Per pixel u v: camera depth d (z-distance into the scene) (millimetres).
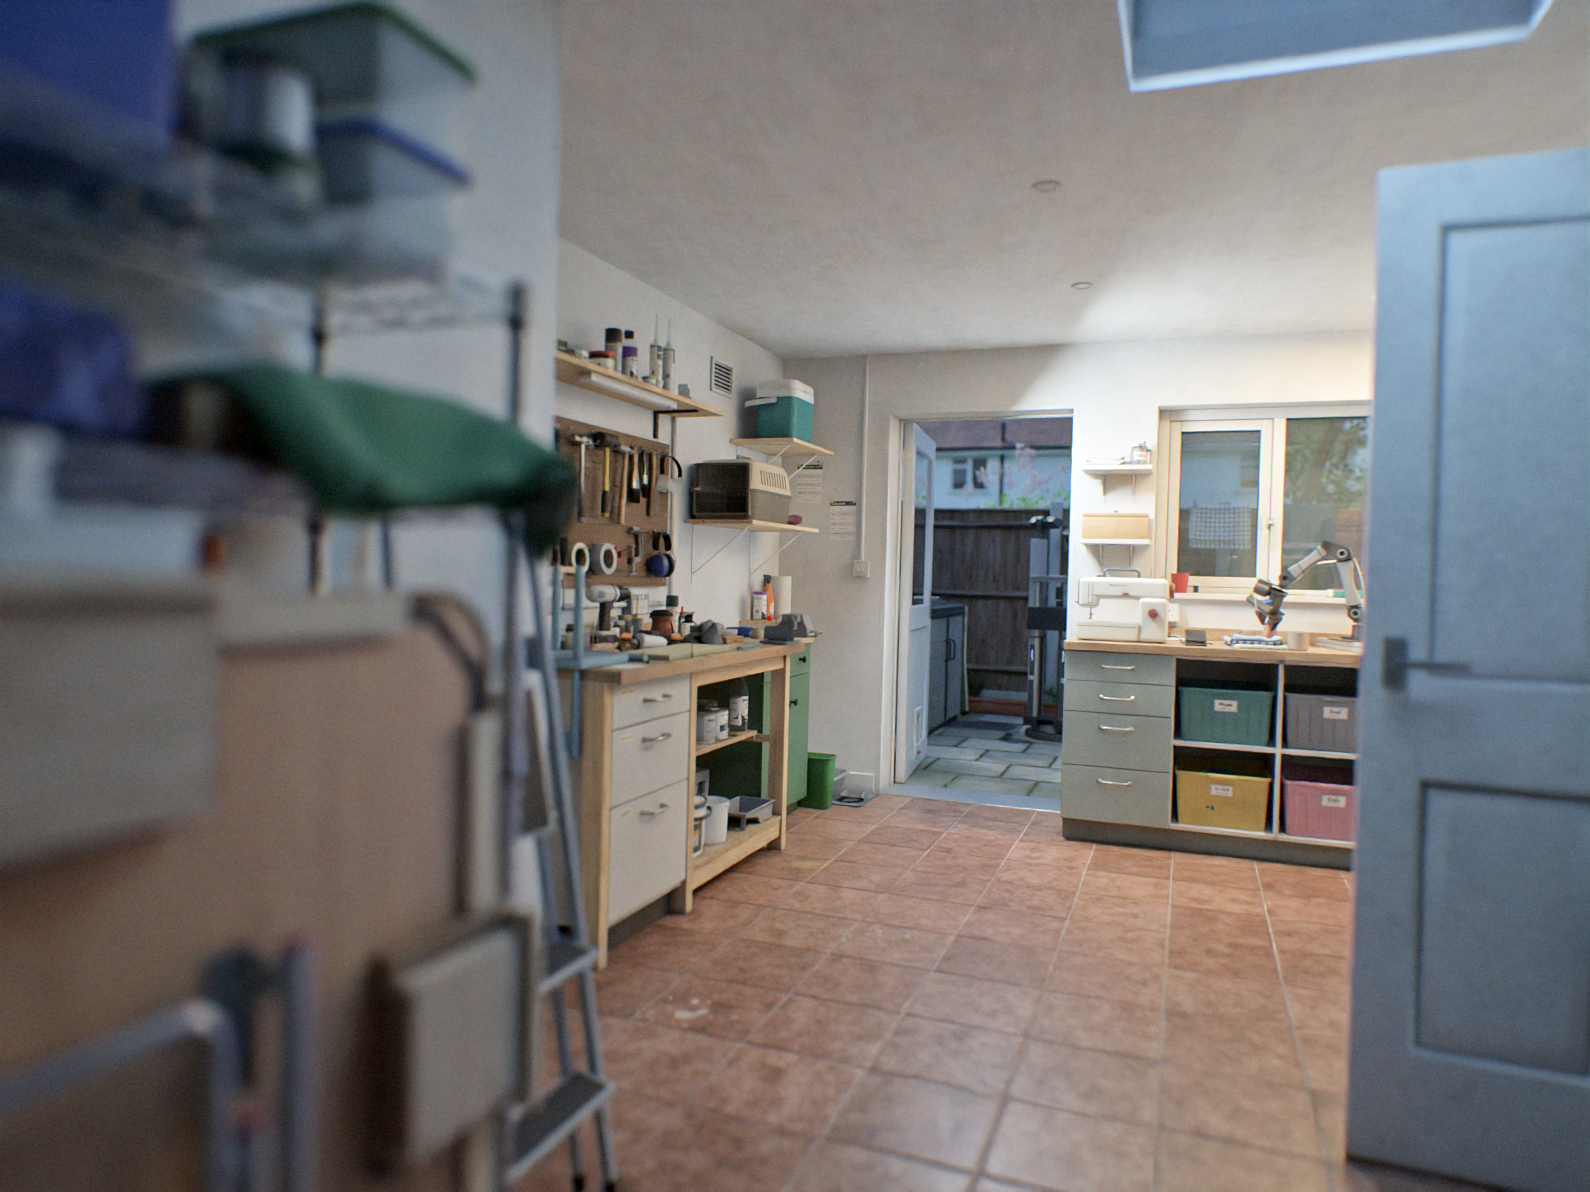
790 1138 2132
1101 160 2858
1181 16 2406
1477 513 2021
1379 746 2085
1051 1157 2087
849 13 2139
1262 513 4957
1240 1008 2841
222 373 949
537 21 1940
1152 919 3566
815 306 4517
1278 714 4305
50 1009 725
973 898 3746
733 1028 2635
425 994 995
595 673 2974
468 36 1760
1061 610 7367
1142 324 4684
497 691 1772
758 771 4506
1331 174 2914
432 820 1071
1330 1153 2128
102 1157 762
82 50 834
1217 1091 2375
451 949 1065
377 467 1040
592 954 1857
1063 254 3699
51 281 1131
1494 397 2008
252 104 981
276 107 989
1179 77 2409
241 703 860
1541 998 1985
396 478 1059
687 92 2514
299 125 1009
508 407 1286
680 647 3645
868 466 5501
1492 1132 2015
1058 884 3943
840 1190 1957
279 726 895
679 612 4445
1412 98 2447
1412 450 2059
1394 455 2072
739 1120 2196
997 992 2907
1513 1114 2001
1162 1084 2402
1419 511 2055
